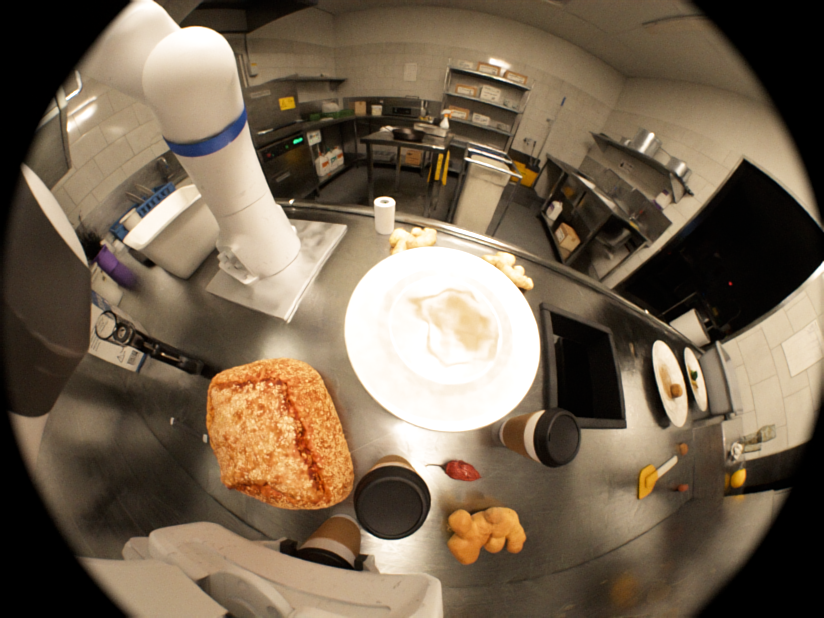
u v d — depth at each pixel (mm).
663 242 844
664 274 2363
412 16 842
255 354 243
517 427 182
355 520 149
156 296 256
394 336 241
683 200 562
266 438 128
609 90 871
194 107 54
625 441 206
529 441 151
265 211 240
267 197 235
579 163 2015
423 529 153
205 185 142
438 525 156
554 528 142
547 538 134
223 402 131
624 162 1163
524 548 130
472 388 210
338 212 446
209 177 137
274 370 173
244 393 142
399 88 1867
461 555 114
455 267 303
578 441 132
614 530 112
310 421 160
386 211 356
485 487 185
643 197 998
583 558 97
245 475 108
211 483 129
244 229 226
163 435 133
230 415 125
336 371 250
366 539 139
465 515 141
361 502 100
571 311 357
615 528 114
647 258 1035
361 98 2043
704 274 1581
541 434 140
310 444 147
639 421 225
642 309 390
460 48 1191
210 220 302
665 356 306
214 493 122
